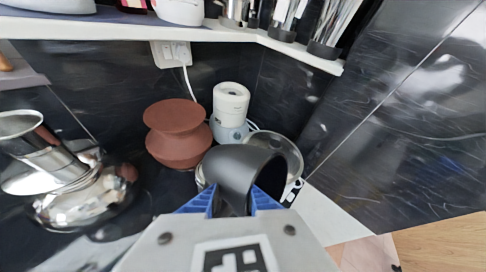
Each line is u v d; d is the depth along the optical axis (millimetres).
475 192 306
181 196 482
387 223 465
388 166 388
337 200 554
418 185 365
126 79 403
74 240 357
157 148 422
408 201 396
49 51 284
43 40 272
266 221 76
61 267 323
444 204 349
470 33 228
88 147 326
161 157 420
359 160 430
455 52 244
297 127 666
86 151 318
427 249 952
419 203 382
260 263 52
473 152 282
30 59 273
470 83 249
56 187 260
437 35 248
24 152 228
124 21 247
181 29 297
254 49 624
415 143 331
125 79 402
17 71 280
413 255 1012
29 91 293
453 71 254
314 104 566
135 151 554
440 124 293
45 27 183
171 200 467
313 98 558
